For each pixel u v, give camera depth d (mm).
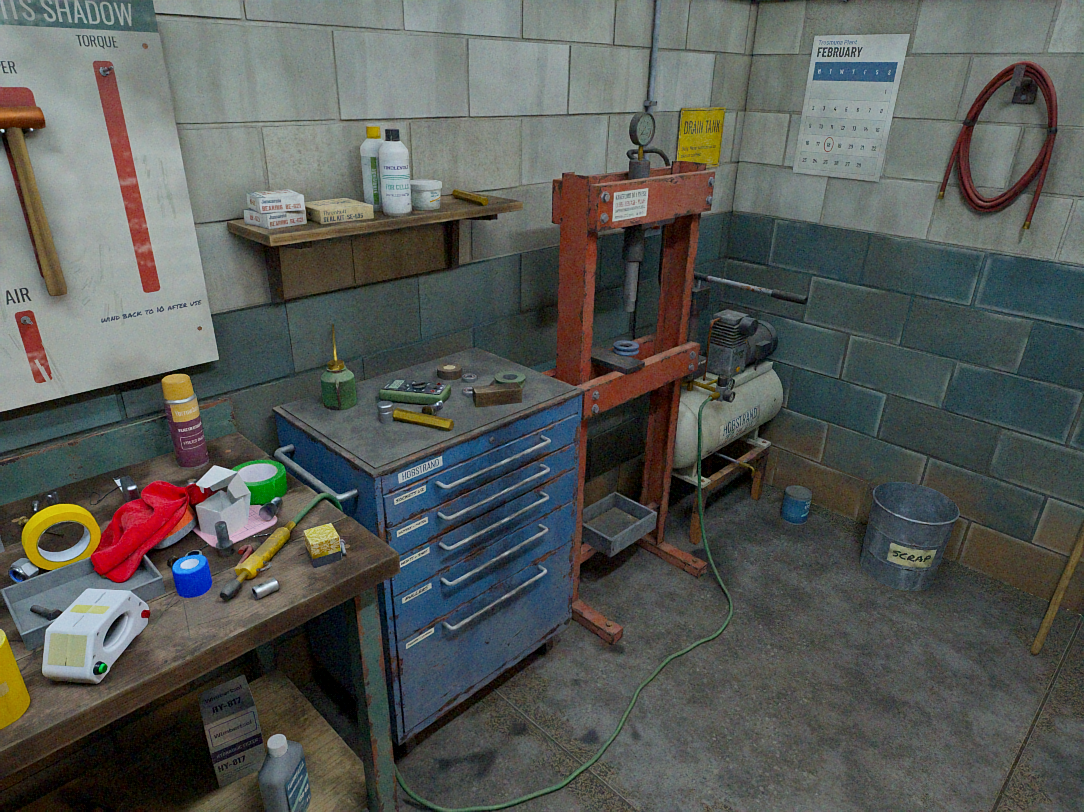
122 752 1835
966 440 2672
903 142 2534
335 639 1958
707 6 2540
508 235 2216
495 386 1828
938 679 2271
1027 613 2564
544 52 2085
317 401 1819
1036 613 2565
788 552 2867
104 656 1036
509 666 2105
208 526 1354
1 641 946
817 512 3138
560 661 2308
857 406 2936
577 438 1986
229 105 1529
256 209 1520
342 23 1643
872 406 2891
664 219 2113
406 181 1665
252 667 2041
